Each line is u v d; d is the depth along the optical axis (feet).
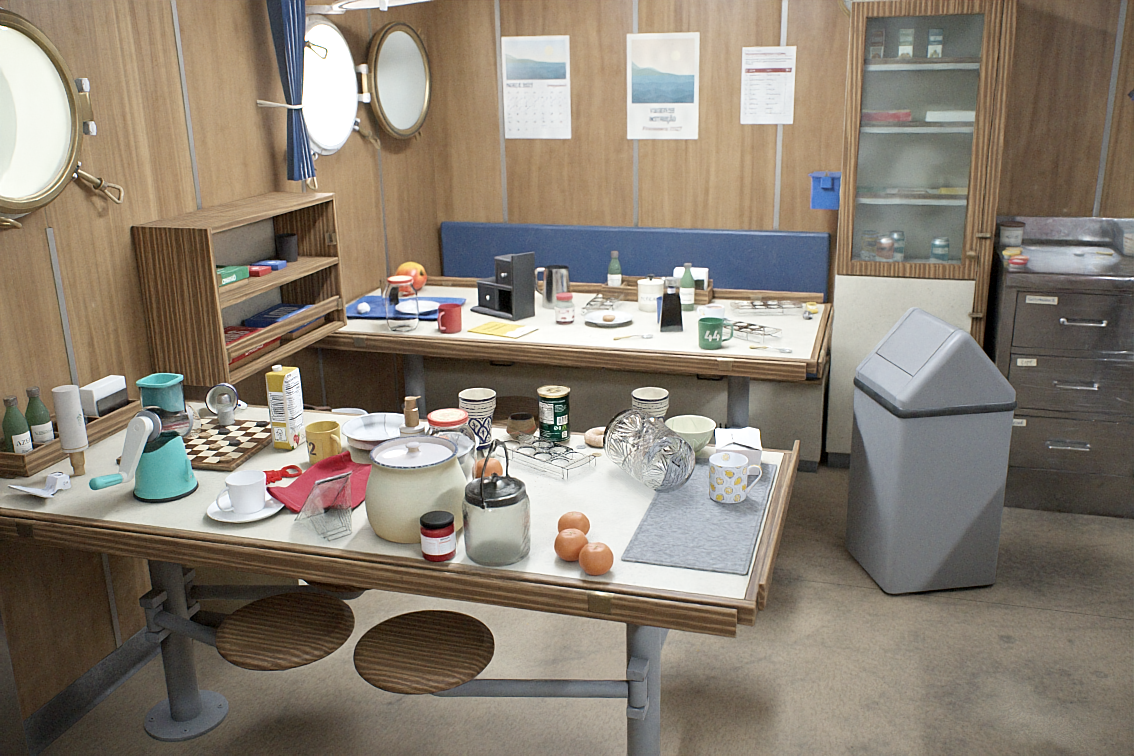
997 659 9.759
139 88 9.424
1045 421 12.305
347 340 11.833
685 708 9.129
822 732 8.780
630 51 14.305
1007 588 11.001
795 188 14.227
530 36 14.632
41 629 8.731
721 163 14.408
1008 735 8.704
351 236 13.327
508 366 14.574
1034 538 12.078
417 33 14.000
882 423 10.666
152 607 8.530
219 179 10.630
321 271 11.561
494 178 15.402
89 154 8.891
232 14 10.661
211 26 10.348
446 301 13.125
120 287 9.352
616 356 10.968
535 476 7.788
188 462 7.538
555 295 12.626
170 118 9.851
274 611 7.948
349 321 12.331
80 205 8.829
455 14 14.857
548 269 12.586
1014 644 9.993
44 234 8.475
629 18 14.196
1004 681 9.427
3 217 7.550
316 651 7.453
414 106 14.176
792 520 12.646
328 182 12.694
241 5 10.796
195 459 8.128
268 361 10.270
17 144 7.951
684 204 14.718
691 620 6.023
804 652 9.925
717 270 14.702
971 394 10.296
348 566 6.606
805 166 14.107
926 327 10.644
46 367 8.587
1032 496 12.765
